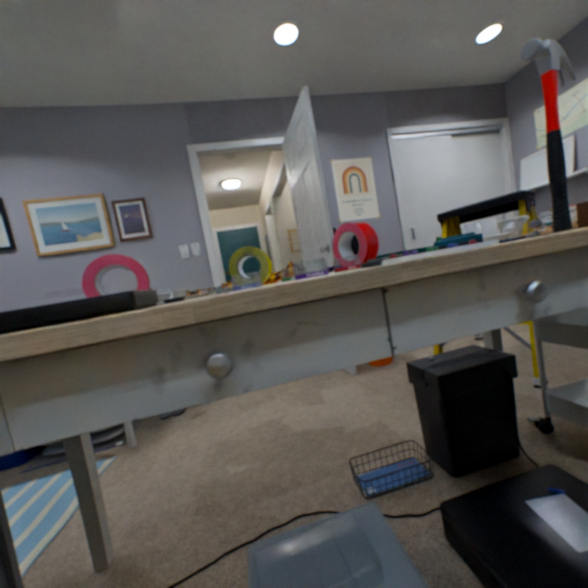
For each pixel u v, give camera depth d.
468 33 2.409
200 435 1.644
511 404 1.029
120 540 1.007
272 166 4.009
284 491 1.089
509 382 1.021
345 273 0.371
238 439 1.527
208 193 5.044
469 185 3.268
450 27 2.306
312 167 2.096
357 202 2.946
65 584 0.891
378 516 0.588
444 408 0.976
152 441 1.674
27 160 2.361
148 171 2.542
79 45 1.902
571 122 2.732
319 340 0.404
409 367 1.118
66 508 1.224
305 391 2.012
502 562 0.631
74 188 2.432
